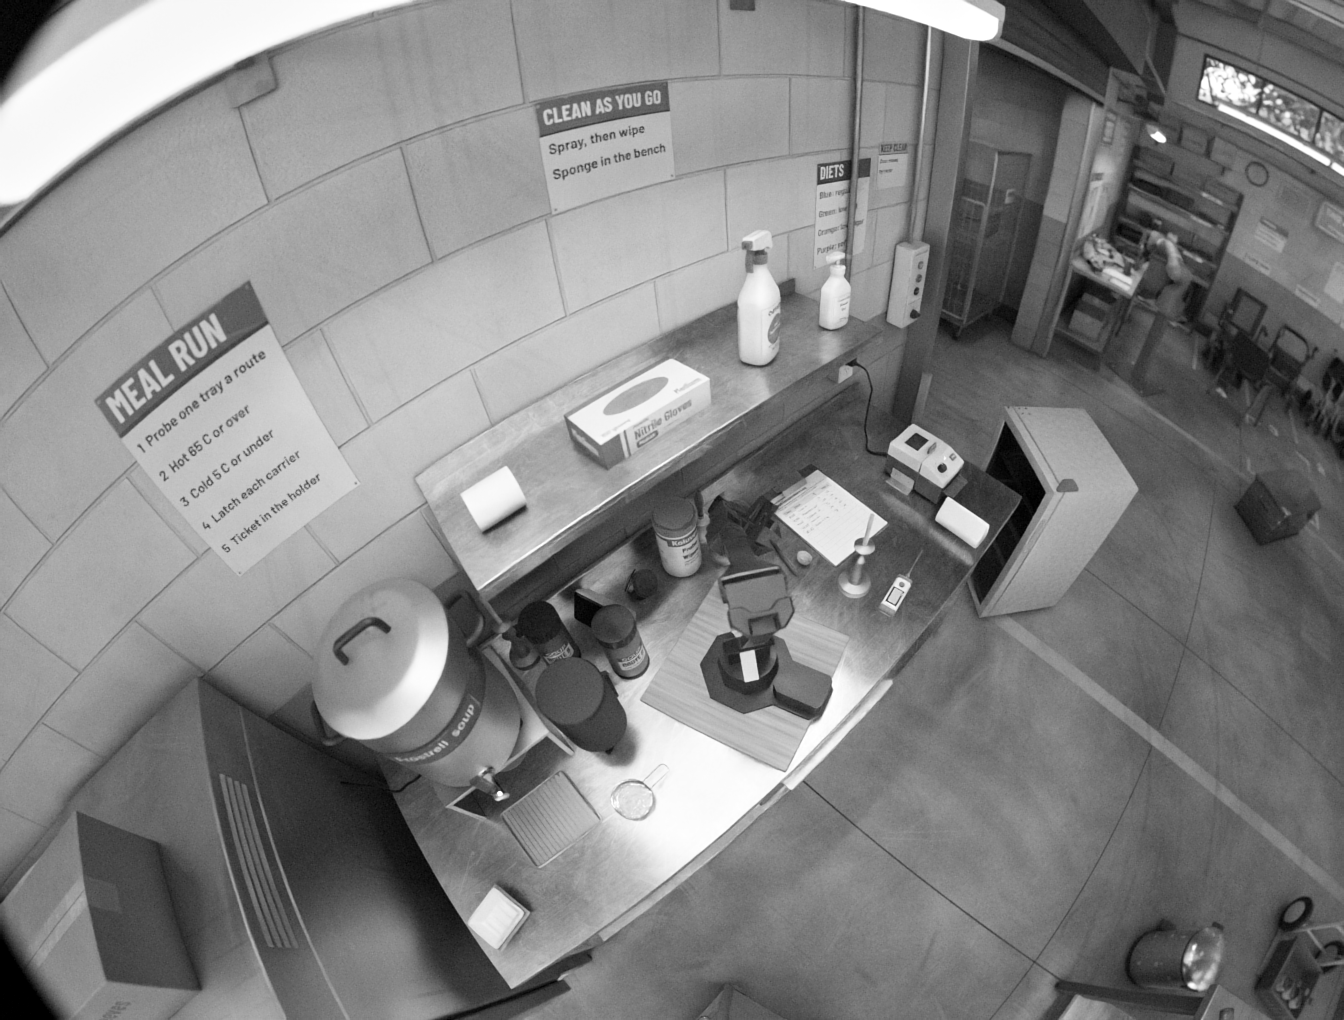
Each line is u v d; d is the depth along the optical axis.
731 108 0.799
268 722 0.729
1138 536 2.432
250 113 0.291
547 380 0.910
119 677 0.411
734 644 0.992
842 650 1.165
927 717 1.900
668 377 0.906
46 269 0.158
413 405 0.730
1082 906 1.254
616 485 0.814
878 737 1.864
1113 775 1.594
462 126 0.519
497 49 0.469
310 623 0.744
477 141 0.550
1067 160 2.503
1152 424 3.135
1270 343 3.618
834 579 1.311
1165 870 1.247
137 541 0.407
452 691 0.636
